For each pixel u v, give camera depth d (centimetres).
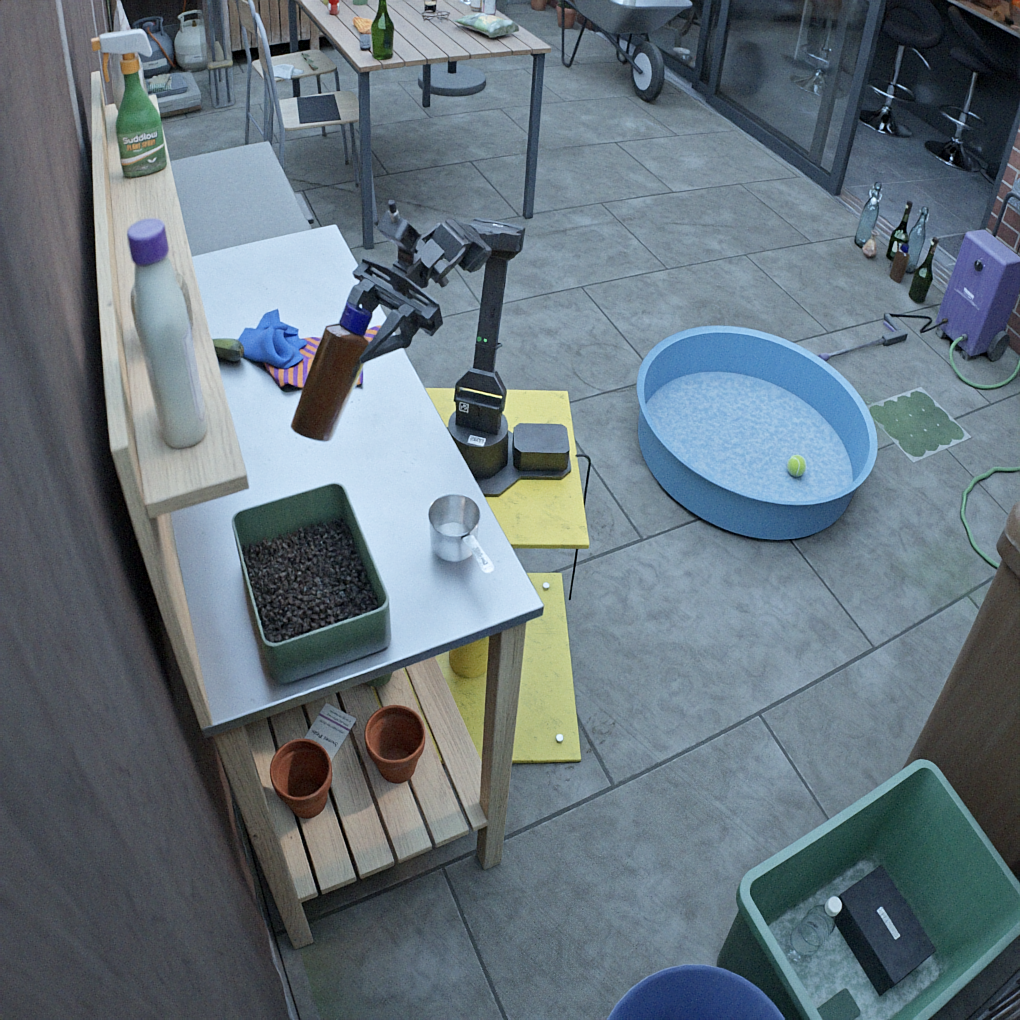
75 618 53.6
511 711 140.1
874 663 222.4
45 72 89.9
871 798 156.1
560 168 421.4
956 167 494.3
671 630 226.4
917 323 349.5
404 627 117.7
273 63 383.1
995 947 134.0
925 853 164.8
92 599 59.6
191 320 97.7
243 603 118.1
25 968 24.8
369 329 162.9
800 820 189.4
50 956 27.5
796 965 164.7
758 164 451.3
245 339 159.3
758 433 285.5
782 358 296.3
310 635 105.7
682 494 254.2
